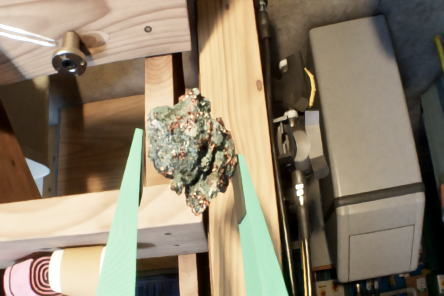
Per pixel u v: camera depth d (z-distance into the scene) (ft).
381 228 3.547
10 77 1.250
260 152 1.285
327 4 3.749
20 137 2.618
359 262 3.777
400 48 4.577
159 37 1.185
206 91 1.346
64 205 1.126
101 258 1.292
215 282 1.191
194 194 0.483
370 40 3.817
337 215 3.627
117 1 1.000
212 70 1.366
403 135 3.510
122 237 0.395
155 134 0.461
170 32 1.168
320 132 1.506
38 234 1.108
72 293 1.277
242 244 0.513
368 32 3.842
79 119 5.197
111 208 1.118
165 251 1.779
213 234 1.226
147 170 1.196
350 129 3.703
